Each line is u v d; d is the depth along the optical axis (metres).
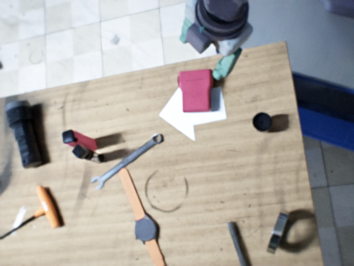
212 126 0.840
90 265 0.848
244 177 0.802
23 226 0.906
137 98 0.897
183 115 0.860
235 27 0.505
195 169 0.831
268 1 1.005
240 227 0.785
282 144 0.796
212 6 0.485
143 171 0.859
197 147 0.839
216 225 0.798
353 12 0.918
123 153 0.879
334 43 0.942
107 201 0.866
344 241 1.549
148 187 0.849
